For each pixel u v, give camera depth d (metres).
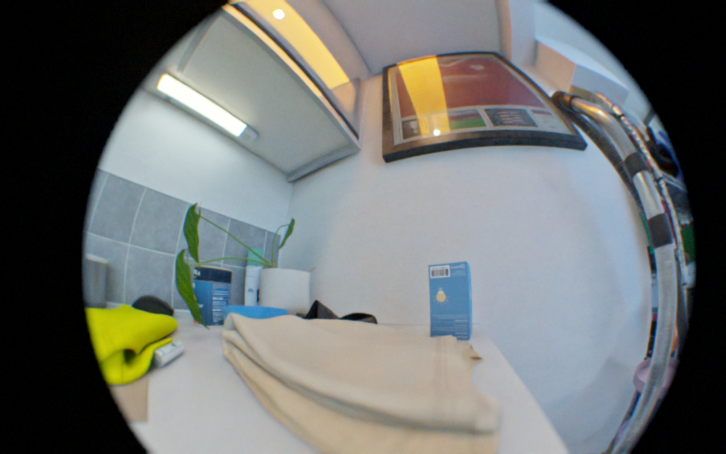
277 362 0.084
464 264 0.240
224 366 0.096
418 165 0.449
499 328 0.317
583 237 0.257
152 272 0.157
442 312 0.247
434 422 0.051
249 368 0.083
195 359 0.083
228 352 0.110
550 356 0.254
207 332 0.165
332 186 0.557
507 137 0.330
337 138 0.471
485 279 0.347
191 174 0.245
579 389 0.189
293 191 0.647
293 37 0.138
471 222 0.376
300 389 0.073
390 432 0.050
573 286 0.259
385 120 0.485
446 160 0.421
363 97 0.534
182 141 0.179
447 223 0.397
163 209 0.179
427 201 0.423
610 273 0.208
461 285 0.238
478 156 0.389
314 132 0.429
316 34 0.195
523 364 0.278
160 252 0.182
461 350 0.159
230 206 0.394
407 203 0.443
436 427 0.052
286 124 0.370
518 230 0.331
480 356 0.145
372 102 0.591
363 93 0.534
